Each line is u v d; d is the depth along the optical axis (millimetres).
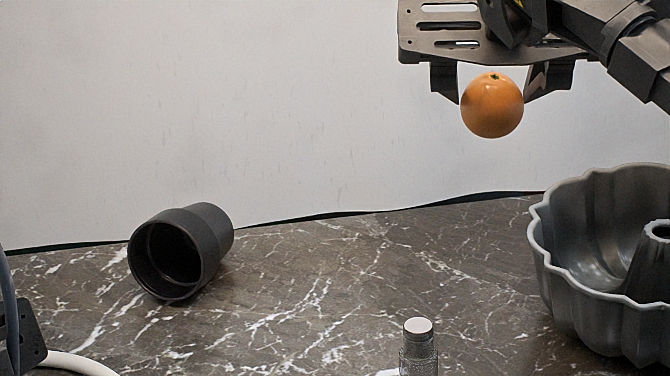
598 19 1008
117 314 1626
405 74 1699
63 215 1723
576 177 1636
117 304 1641
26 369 1033
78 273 1690
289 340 1582
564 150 1782
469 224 1750
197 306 1634
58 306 1641
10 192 1697
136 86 1656
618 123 1784
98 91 1653
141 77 1651
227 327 1603
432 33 1162
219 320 1613
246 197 1740
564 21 1047
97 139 1680
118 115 1669
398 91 1707
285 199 1755
